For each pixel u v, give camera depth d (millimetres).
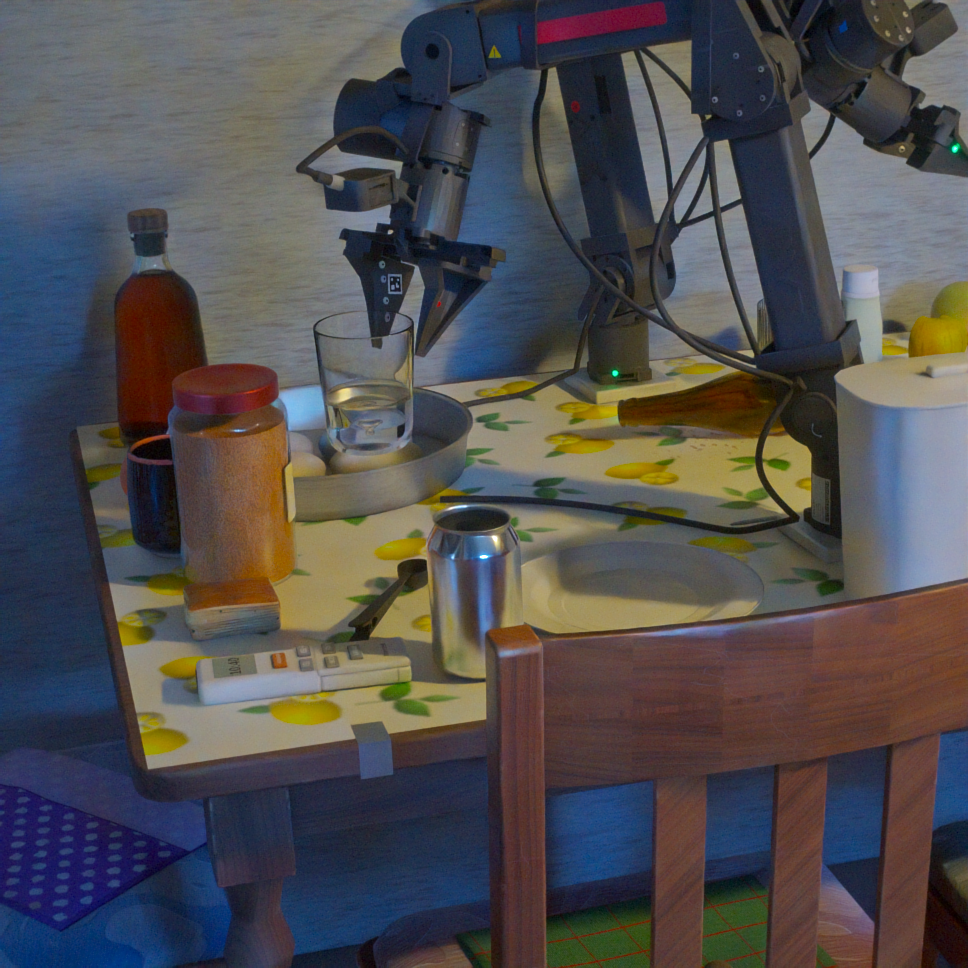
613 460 1943
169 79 2090
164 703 1493
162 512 1732
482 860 2451
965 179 2326
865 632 1234
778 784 1268
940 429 1484
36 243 2109
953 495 1505
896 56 1887
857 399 1504
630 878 1774
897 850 1318
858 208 2307
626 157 2066
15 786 1957
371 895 2431
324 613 1634
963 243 2350
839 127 2272
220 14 2082
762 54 1583
